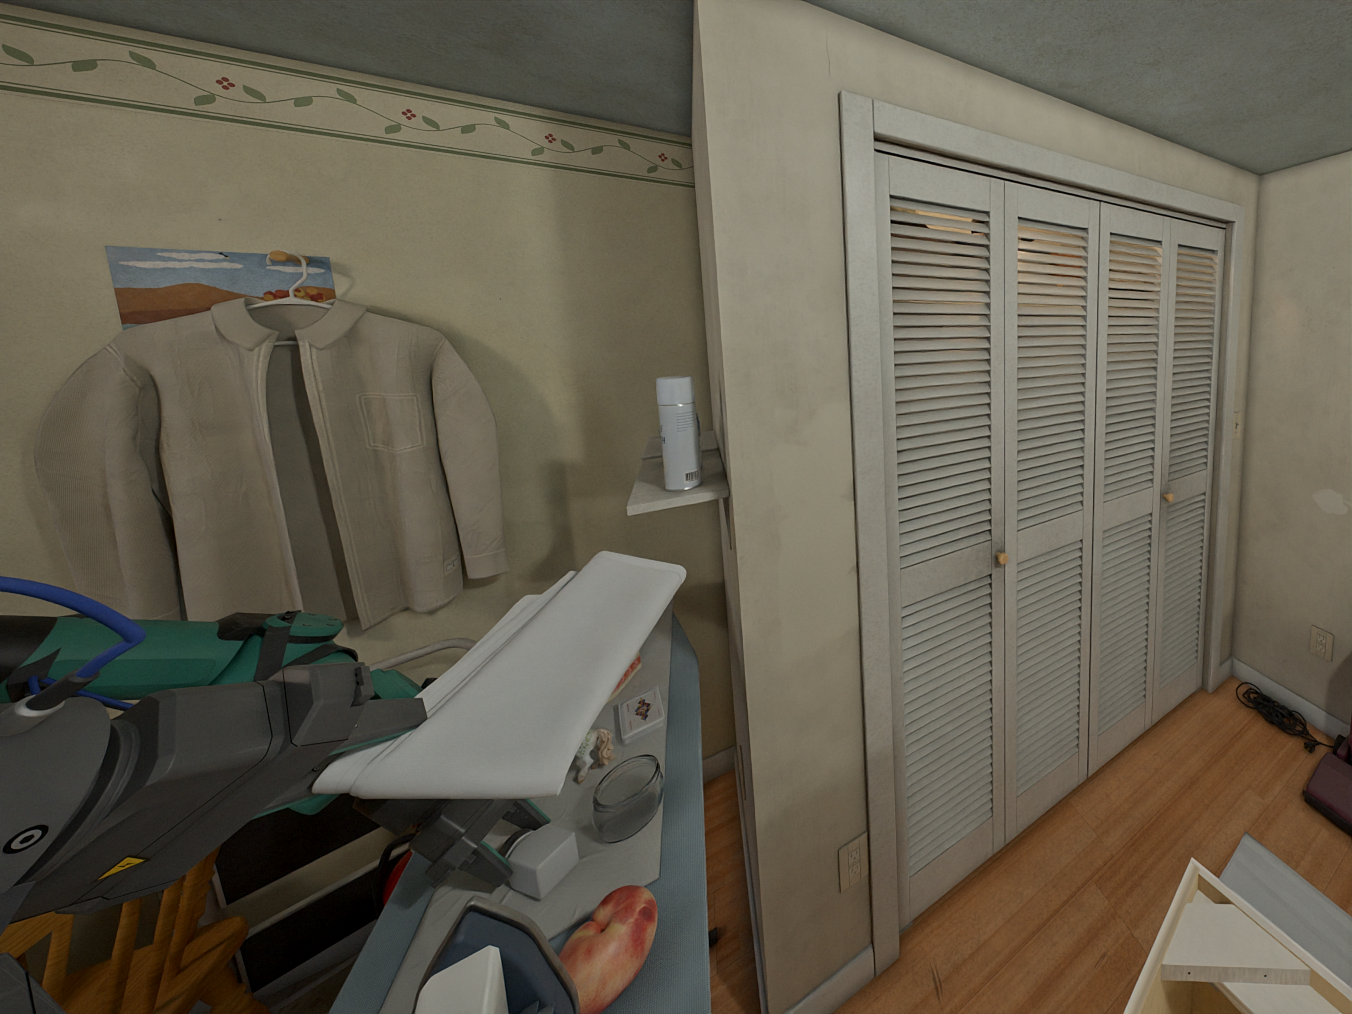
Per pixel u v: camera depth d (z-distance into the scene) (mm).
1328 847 1340
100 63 857
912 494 1064
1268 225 1776
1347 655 1650
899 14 858
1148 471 1584
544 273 1226
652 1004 481
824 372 901
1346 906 1203
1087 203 1302
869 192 904
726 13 757
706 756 1560
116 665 538
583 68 1020
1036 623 1346
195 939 840
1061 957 1112
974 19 874
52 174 841
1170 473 1688
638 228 1330
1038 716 1388
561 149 1223
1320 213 1630
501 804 600
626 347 1339
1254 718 1786
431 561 1090
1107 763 1608
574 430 1289
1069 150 1214
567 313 1259
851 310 904
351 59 977
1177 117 1288
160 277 911
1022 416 1240
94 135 860
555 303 1244
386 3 815
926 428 1079
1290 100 1199
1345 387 1602
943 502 1130
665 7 833
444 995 337
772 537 873
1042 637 1367
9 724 180
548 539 1279
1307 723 1761
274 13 837
